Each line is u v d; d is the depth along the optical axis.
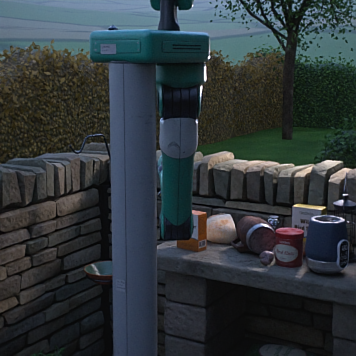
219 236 2.752
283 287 2.372
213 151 10.917
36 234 2.920
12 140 7.818
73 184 3.136
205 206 3.048
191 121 1.899
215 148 11.281
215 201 3.021
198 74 1.853
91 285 3.300
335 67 14.206
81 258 3.218
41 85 8.141
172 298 2.700
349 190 2.708
